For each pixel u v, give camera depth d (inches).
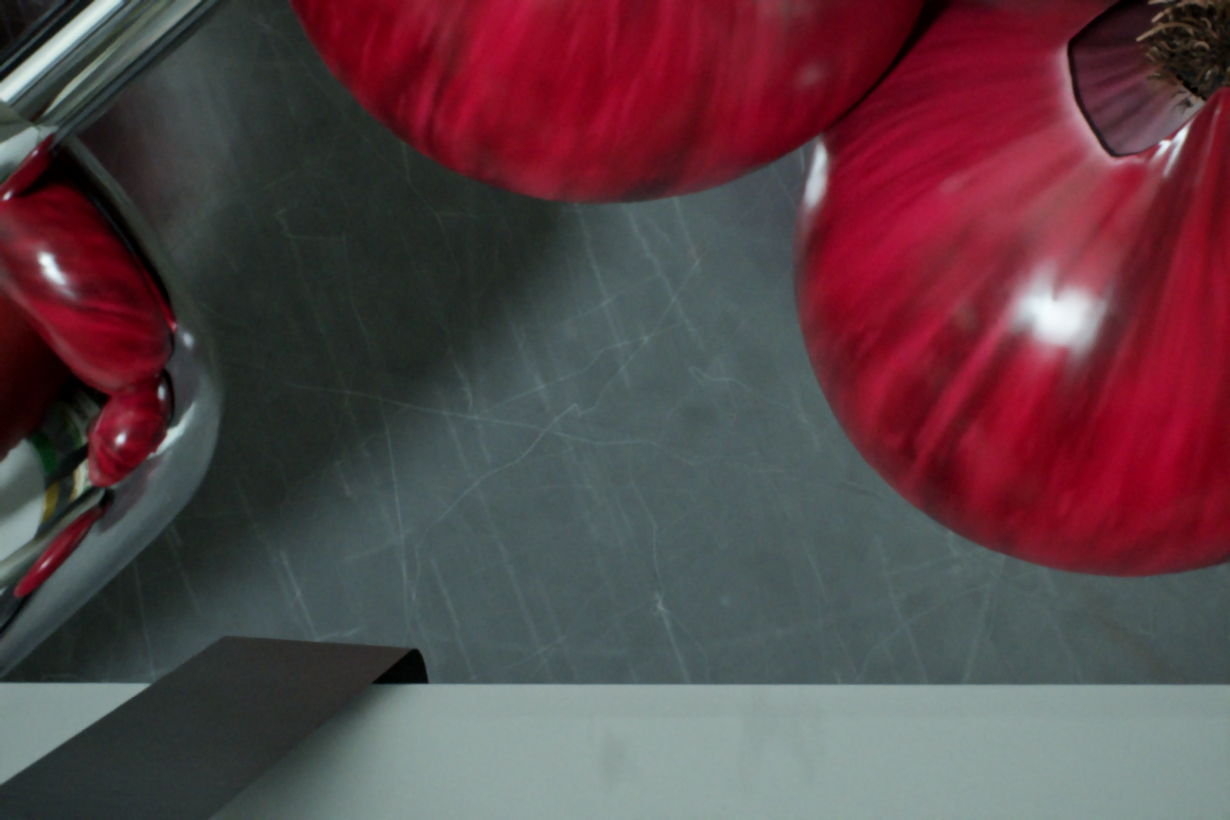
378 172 17.58
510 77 14.68
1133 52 15.14
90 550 13.67
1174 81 14.97
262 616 18.29
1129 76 15.09
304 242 17.66
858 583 18.51
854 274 15.65
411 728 5.15
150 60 14.57
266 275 17.70
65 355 13.66
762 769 5.03
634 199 15.56
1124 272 15.00
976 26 15.65
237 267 17.68
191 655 18.32
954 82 15.49
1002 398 15.28
